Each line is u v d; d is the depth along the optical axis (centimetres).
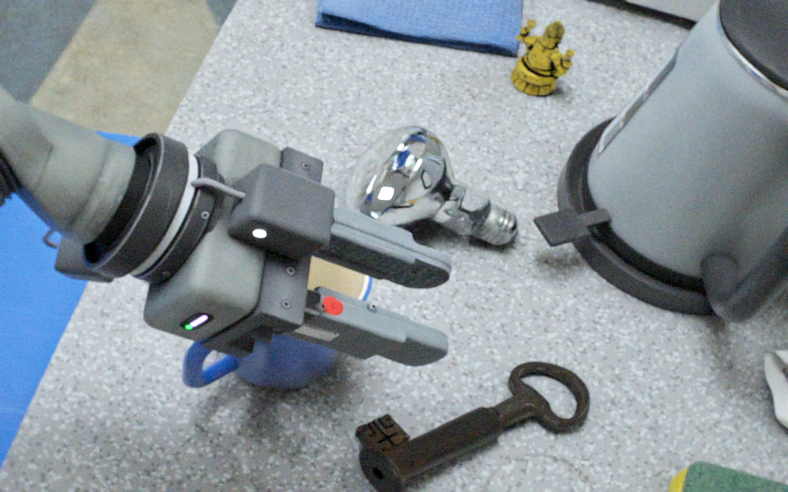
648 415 68.6
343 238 50.8
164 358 65.7
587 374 69.7
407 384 67.3
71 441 61.7
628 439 67.5
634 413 68.6
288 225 44.6
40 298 85.1
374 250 51.6
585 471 65.8
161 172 43.5
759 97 58.6
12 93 186.4
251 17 82.6
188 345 66.4
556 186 77.8
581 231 70.9
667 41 88.5
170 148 44.6
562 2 89.0
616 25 88.5
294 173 46.2
